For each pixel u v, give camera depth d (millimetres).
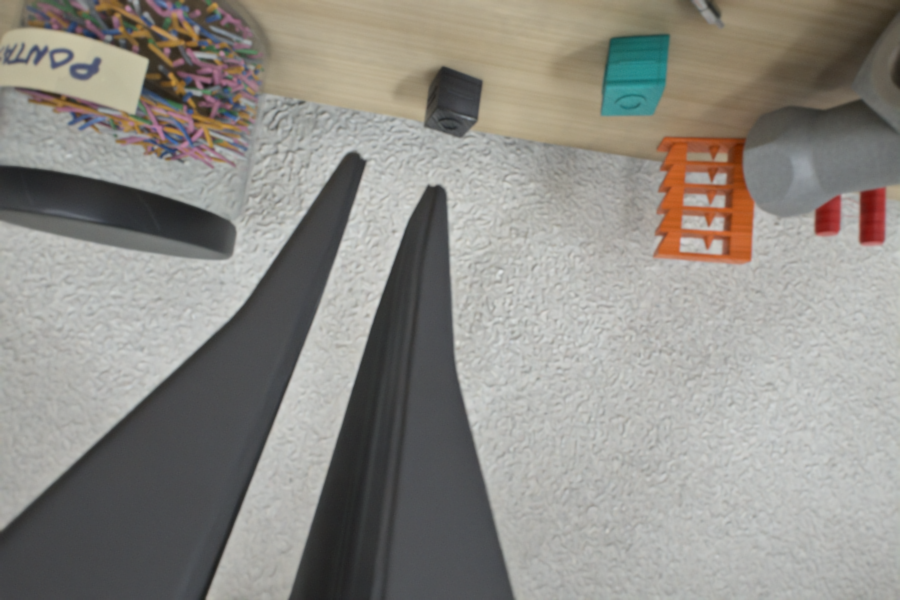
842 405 279
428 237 58
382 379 56
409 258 59
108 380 231
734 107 190
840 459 275
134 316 236
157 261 240
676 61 166
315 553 70
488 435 251
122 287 237
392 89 208
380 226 257
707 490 263
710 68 168
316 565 67
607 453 258
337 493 65
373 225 256
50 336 230
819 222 216
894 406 283
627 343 267
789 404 275
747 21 143
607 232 273
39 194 128
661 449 262
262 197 251
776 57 158
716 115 198
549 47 166
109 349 233
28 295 231
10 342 228
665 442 263
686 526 259
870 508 274
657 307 272
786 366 277
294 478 237
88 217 131
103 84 133
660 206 221
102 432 229
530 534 248
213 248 161
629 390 264
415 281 54
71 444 226
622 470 258
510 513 248
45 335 230
